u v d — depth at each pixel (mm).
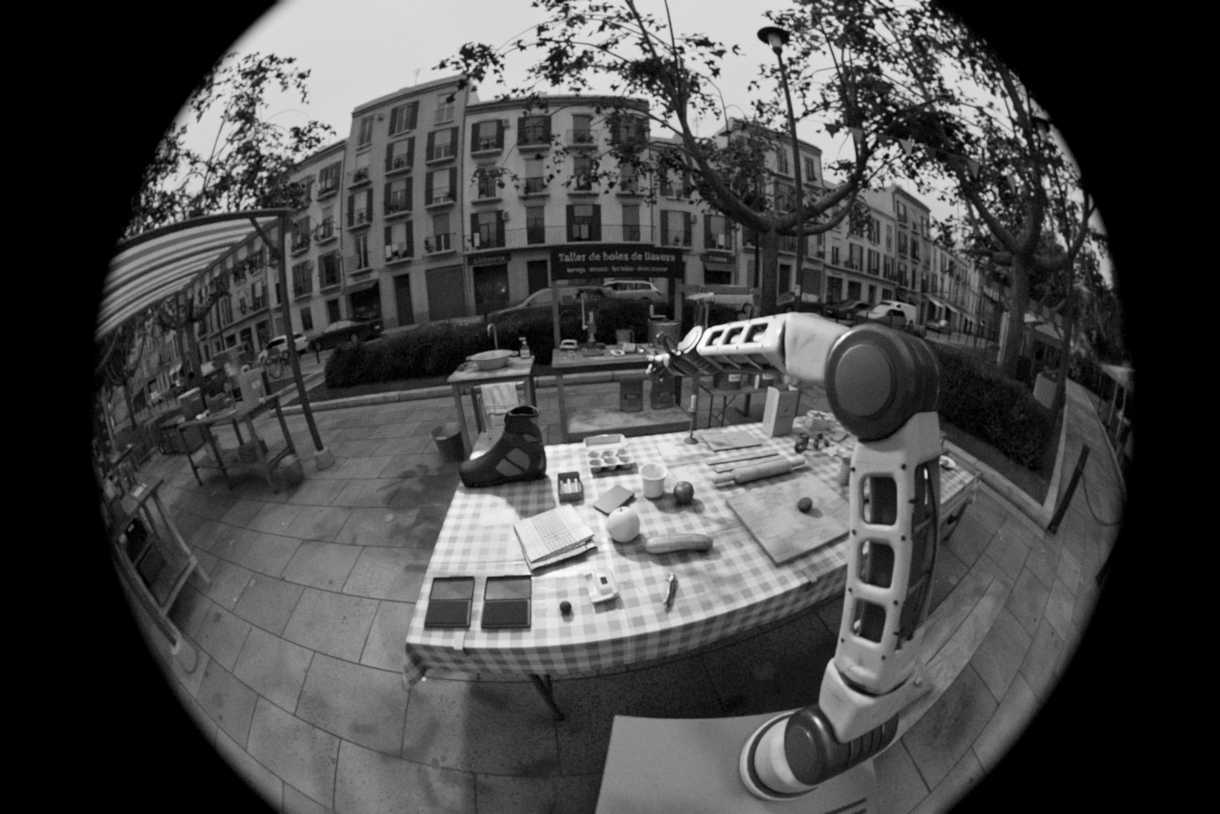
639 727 390
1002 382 1647
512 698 835
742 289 2639
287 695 449
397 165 12820
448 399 3906
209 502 1311
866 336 232
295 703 441
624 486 970
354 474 2190
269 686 420
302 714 415
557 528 773
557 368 2210
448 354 4480
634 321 4834
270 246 1359
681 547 692
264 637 640
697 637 555
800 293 3635
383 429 3055
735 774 269
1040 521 750
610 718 782
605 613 558
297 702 453
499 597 582
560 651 495
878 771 284
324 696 563
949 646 394
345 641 870
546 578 642
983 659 395
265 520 1423
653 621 535
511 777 526
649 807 231
